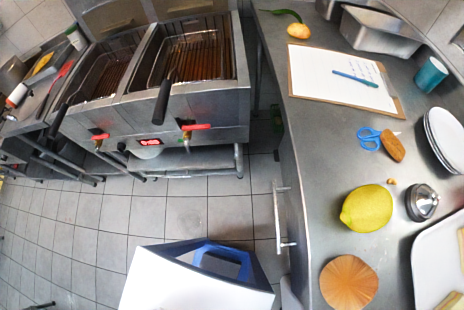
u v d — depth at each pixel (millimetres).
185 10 553
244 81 405
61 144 1250
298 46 451
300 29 452
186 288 310
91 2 471
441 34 288
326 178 289
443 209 218
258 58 915
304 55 430
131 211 1175
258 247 1014
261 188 1180
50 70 570
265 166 1246
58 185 1318
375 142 307
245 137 610
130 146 648
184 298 300
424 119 297
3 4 374
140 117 482
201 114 485
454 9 215
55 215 1183
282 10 541
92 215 1174
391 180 259
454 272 153
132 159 910
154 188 1242
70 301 840
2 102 650
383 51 422
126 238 1088
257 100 1243
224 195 1182
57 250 1037
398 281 185
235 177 1231
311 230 254
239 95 420
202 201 1176
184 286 312
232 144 896
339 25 522
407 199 240
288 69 409
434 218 216
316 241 245
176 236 1082
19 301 766
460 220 192
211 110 471
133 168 886
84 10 492
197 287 311
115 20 573
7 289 801
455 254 168
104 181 1294
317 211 266
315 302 201
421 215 207
